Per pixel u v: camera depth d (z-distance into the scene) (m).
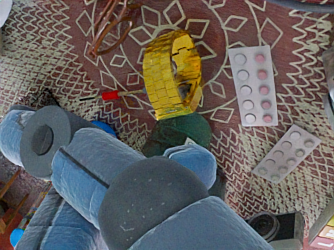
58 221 0.067
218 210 0.051
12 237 0.290
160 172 0.055
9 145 0.075
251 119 0.336
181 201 0.052
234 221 0.050
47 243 0.060
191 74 0.303
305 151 0.339
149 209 0.050
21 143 0.071
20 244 0.060
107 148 0.062
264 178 0.391
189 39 0.297
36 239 0.061
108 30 0.281
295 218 0.405
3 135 0.076
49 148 0.066
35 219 0.068
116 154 0.061
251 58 0.290
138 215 0.051
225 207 0.053
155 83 0.259
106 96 0.376
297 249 0.369
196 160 0.100
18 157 0.074
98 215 0.056
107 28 0.279
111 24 0.277
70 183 0.061
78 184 0.059
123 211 0.052
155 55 0.262
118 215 0.052
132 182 0.053
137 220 0.051
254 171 0.389
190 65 0.312
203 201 0.052
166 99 0.259
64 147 0.064
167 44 0.259
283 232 0.399
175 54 0.316
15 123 0.076
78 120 0.071
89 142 0.064
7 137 0.075
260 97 0.315
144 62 0.267
